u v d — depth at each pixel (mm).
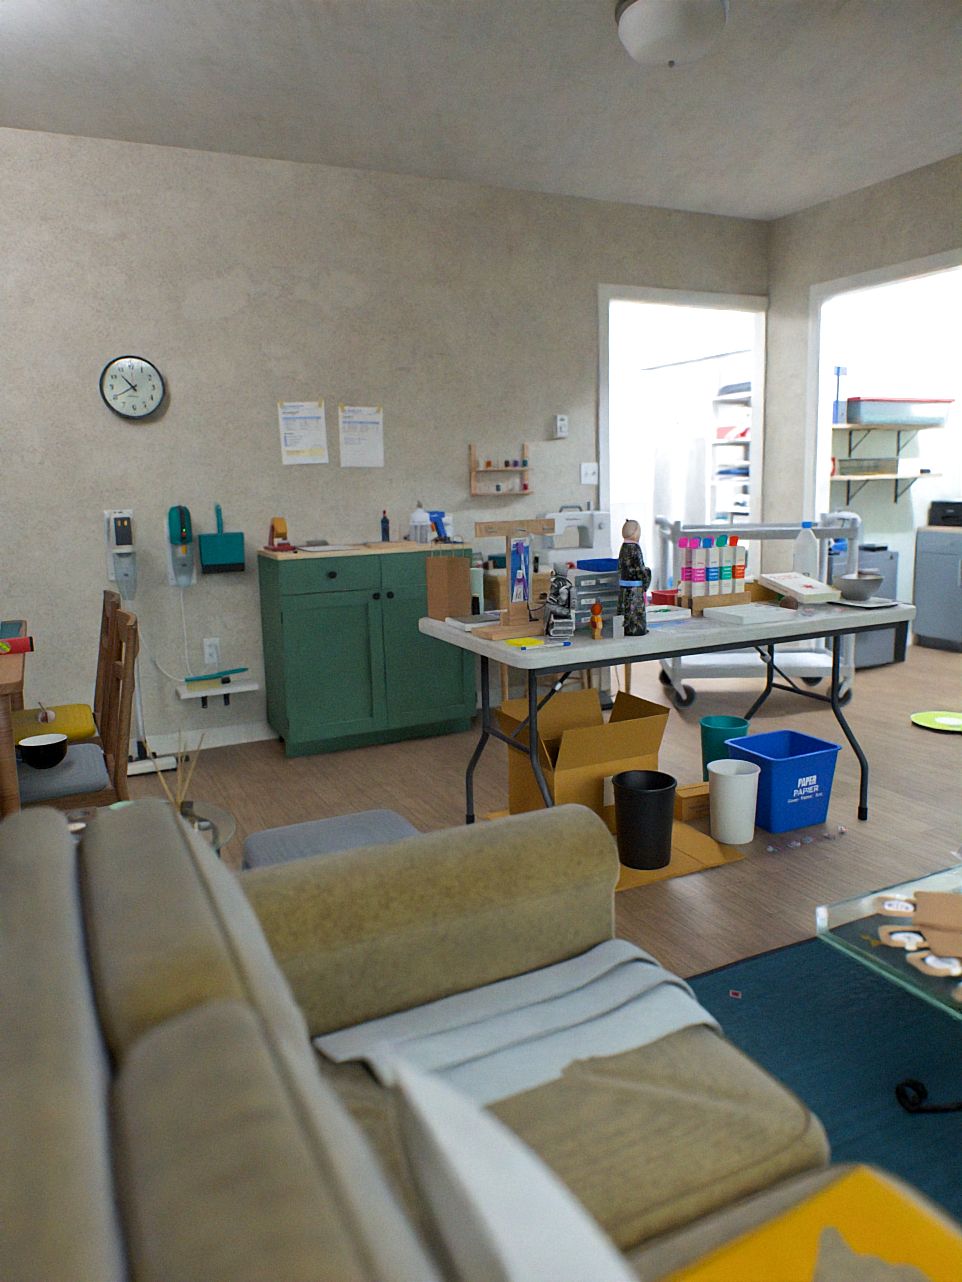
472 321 4494
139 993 724
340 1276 437
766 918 2478
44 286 3673
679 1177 1029
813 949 2288
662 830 2755
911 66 3201
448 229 4376
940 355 5938
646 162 4155
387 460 4402
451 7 2728
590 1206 989
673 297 4966
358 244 4199
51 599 3842
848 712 4531
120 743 2397
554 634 2570
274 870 1372
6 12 2675
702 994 2105
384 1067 1166
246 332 4038
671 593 3199
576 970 1418
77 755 2585
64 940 800
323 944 1311
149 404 3873
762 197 4734
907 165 4269
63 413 3766
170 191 3826
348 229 4170
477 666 4767
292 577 3853
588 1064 1211
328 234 4134
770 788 3016
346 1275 439
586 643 2532
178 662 4105
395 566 4047
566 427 4772
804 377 5068
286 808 3405
